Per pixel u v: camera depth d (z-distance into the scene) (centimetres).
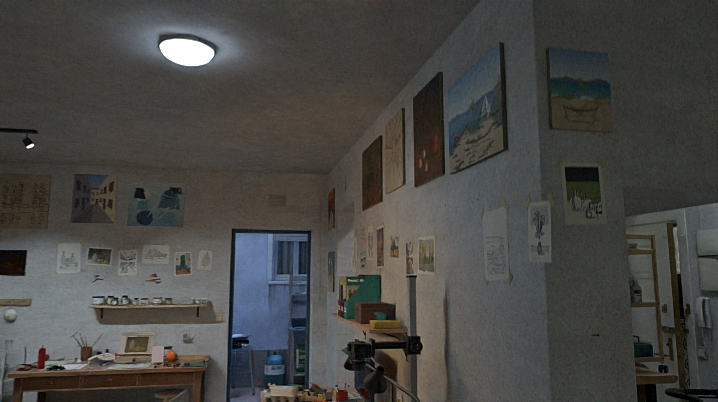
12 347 504.6
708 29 189.0
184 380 472.6
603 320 164.2
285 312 787.5
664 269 424.6
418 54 266.9
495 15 200.4
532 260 169.2
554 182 167.1
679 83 183.0
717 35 189.5
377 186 363.3
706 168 180.6
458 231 228.5
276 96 330.7
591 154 171.4
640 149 175.9
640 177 174.4
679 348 410.0
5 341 504.0
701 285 397.4
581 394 159.3
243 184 572.0
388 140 338.7
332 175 563.7
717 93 186.0
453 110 233.4
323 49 261.1
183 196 555.1
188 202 557.2
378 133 372.6
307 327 585.1
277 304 786.6
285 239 808.4
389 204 338.6
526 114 175.9
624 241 169.6
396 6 218.9
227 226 562.4
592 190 169.5
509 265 183.9
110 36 247.2
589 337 162.4
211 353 541.9
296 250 817.5
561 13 176.3
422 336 269.5
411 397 213.3
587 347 161.8
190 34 244.9
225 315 549.8
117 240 537.3
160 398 490.8
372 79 301.4
